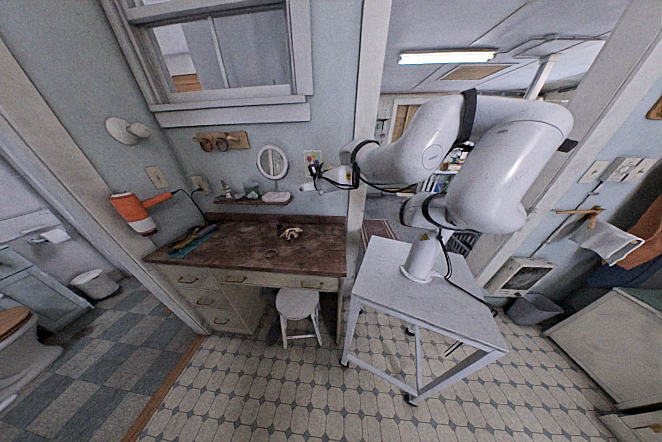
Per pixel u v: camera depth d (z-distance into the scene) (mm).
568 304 1194
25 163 461
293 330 1188
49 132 457
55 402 812
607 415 722
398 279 584
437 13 1233
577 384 872
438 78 2544
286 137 767
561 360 978
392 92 3261
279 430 759
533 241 957
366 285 561
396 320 1247
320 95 663
